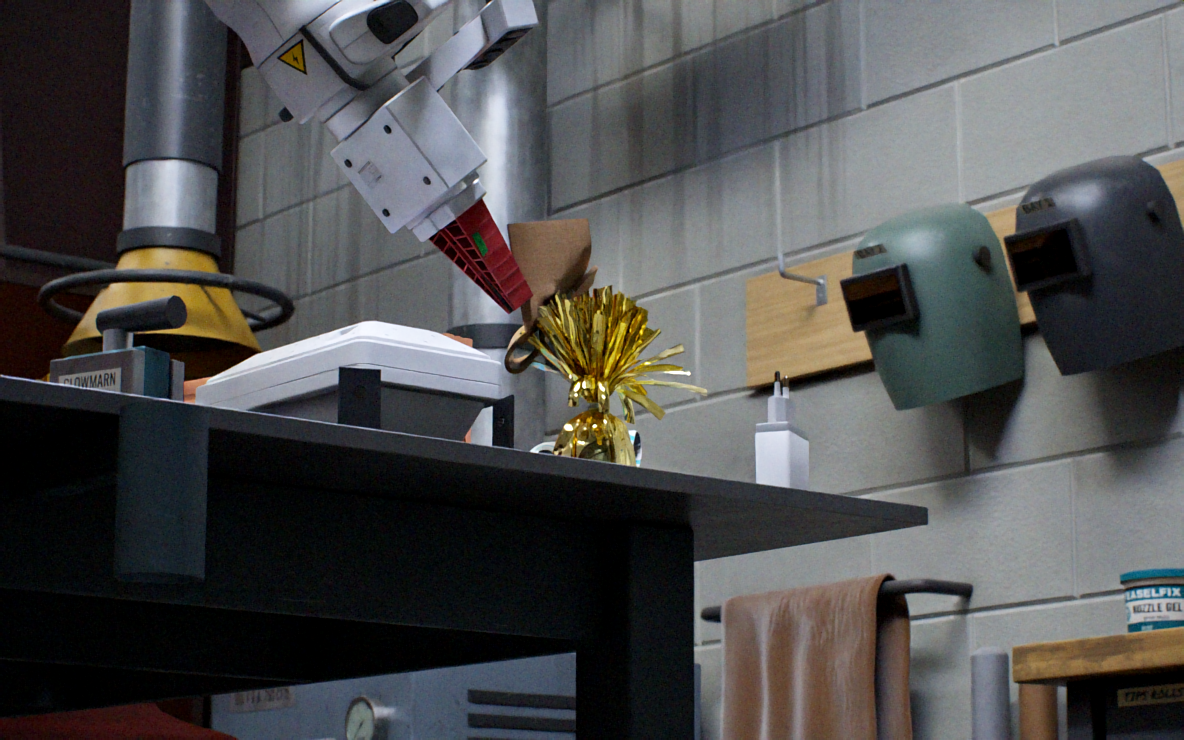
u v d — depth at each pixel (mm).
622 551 1748
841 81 4137
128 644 1978
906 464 3910
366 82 1692
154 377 1534
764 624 3919
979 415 3804
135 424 1352
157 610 1998
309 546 1614
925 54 3992
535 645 1852
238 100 5665
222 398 1712
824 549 4027
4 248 5088
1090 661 2986
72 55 5529
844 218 4091
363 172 1743
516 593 1709
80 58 5541
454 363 1636
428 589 1665
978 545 3770
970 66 3912
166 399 1412
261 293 3893
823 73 4174
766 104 4275
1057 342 3476
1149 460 3537
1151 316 3425
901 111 4019
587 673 1761
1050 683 3083
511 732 3885
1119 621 3541
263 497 1599
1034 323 3727
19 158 5410
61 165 5471
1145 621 3049
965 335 3663
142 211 3967
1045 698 3513
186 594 1553
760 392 4194
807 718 3803
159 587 1542
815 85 4185
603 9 4665
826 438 4057
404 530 1661
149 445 1347
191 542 1346
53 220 5438
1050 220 3445
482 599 1691
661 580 1757
